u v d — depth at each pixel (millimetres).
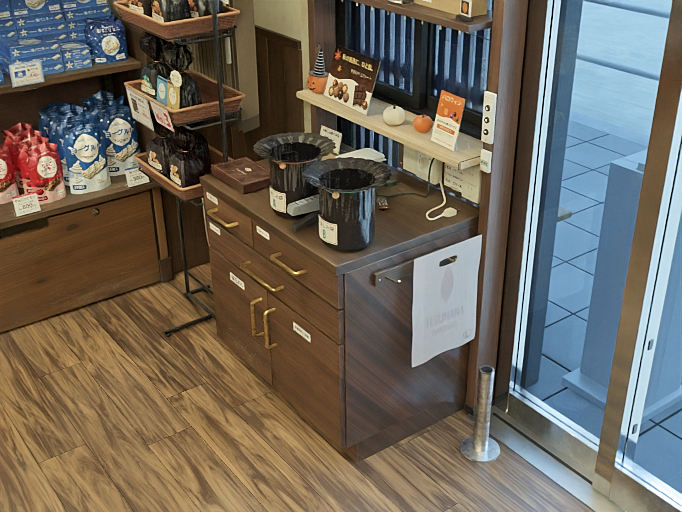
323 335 2426
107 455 2655
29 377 3017
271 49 3111
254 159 3459
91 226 3303
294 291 2493
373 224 2317
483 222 2490
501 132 2364
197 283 3584
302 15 2920
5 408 2866
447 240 2467
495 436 2708
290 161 2361
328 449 2668
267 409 2845
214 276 2942
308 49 2986
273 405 2863
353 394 2478
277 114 3208
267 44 3123
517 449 2653
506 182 2457
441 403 2751
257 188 2676
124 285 3489
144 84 2912
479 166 2465
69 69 3134
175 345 3182
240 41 2876
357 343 2406
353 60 2779
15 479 2567
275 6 3029
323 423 2585
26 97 3368
